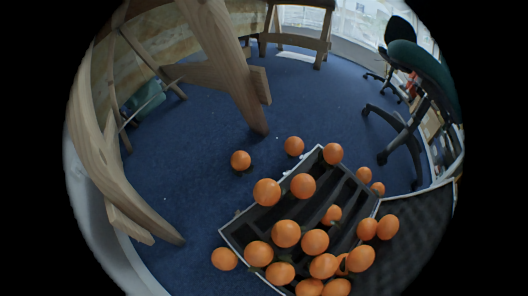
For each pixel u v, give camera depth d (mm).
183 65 328
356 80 951
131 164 414
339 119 568
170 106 675
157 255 207
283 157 445
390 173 376
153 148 473
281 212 328
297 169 356
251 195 368
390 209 204
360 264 109
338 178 380
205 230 297
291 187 293
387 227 139
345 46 1463
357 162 422
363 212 261
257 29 994
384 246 130
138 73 387
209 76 331
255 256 187
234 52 173
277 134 507
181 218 310
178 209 326
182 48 556
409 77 668
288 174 346
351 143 479
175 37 458
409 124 326
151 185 365
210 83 373
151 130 550
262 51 1136
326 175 341
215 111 604
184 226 296
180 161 435
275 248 234
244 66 213
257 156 449
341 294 79
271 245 238
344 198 337
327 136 501
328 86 782
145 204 163
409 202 149
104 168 57
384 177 370
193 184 383
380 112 479
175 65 354
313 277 162
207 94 715
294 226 221
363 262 108
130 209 99
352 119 574
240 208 344
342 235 254
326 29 711
